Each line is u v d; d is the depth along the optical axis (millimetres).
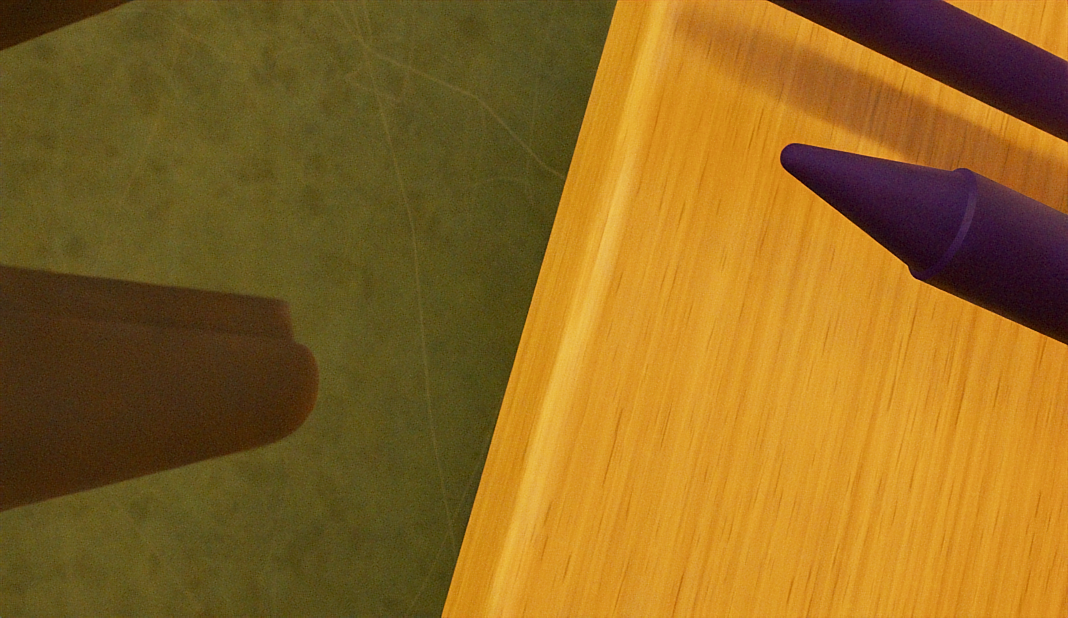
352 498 285
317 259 289
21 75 278
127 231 280
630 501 264
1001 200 161
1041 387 290
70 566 269
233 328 57
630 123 275
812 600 271
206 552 276
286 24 294
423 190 297
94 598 270
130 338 53
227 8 291
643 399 267
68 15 63
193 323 56
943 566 279
